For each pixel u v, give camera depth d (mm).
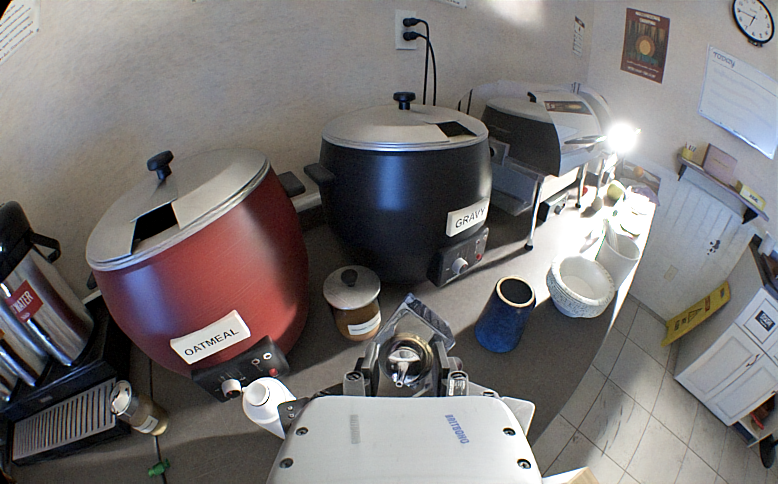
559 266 459
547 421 297
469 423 89
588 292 446
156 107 331
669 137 976
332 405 104
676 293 1193
